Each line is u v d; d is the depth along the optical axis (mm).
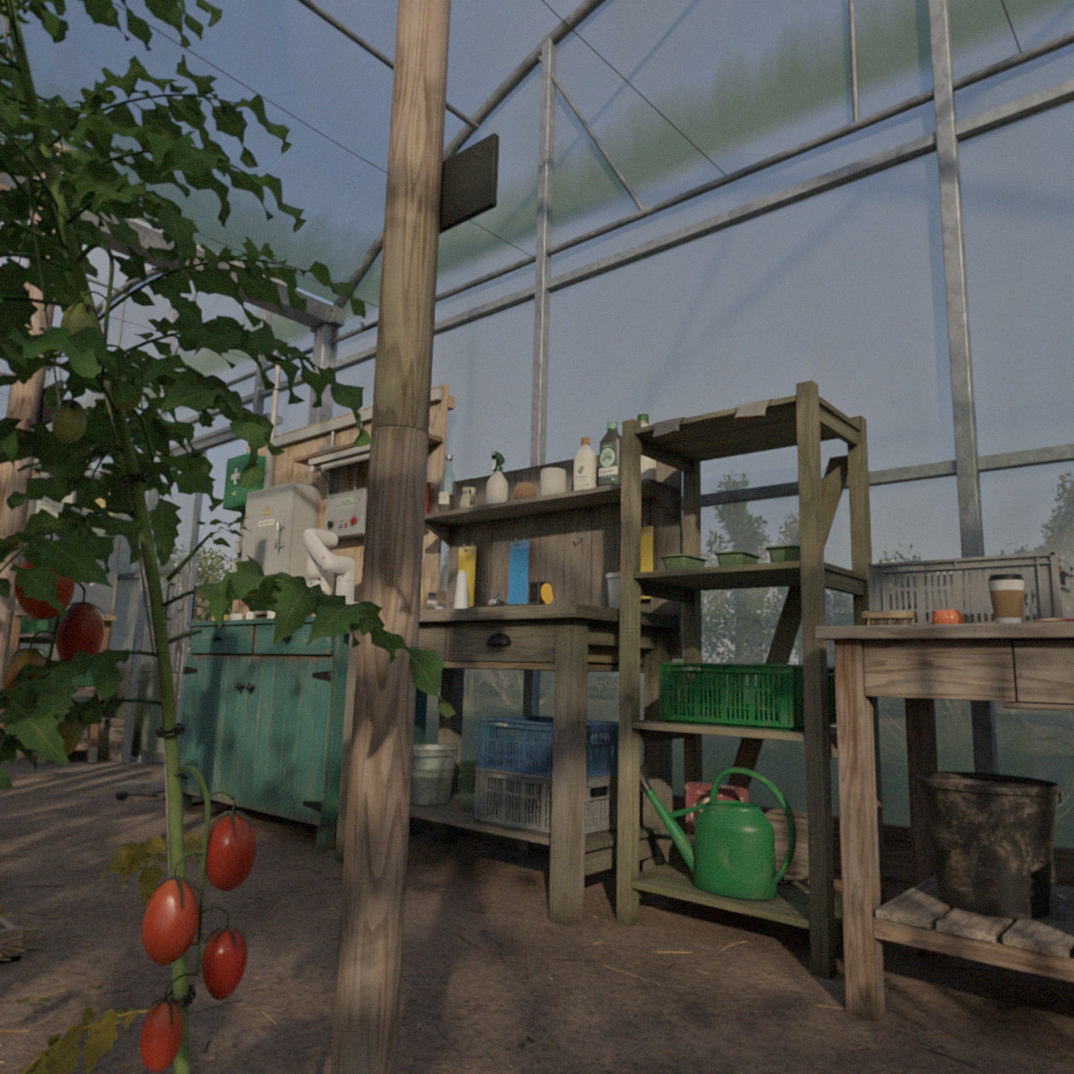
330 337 4593
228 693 3588
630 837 2258
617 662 2617
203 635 3812
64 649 823
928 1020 1652
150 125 729
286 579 773
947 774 1900
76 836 3164
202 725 3698
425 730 3451
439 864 2870
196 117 791
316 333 4612
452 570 3474
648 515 2854
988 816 1648
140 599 5676
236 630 3624
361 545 3952
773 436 2439
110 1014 801
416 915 2264
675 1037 1545
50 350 638
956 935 1575
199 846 924
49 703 690
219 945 760
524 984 1787
